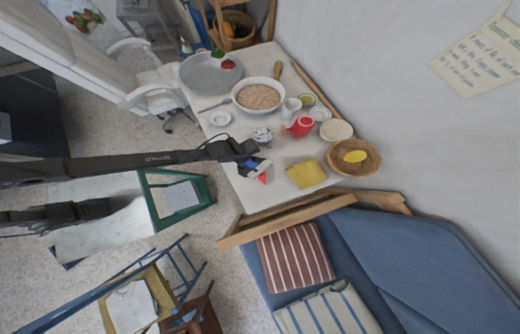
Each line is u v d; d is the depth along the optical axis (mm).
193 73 739
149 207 545
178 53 1768
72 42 714
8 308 1120
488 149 325
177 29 1931
